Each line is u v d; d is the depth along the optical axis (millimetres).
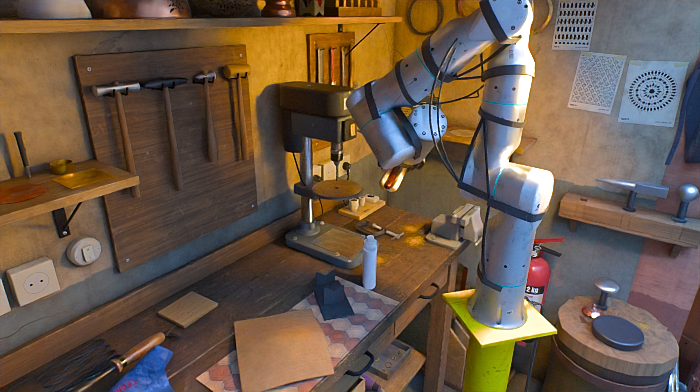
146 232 1230
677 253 1638
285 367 1034
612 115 1655
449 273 1758
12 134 940
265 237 1623
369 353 1274
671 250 1674
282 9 1277
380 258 1553
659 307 1757
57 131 1008
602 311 1709
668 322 1754
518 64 997
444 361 1963
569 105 1729
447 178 2133
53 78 978
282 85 1458
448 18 1903
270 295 1346
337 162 1480
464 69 1928
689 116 1514
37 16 794
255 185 1532
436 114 1110
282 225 1686
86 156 1072
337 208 1942
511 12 913
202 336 1175
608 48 1601
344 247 1554
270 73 1497
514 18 914
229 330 1198
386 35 2021
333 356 1108
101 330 1179
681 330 1735
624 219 1636
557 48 1695
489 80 1043
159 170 1220
